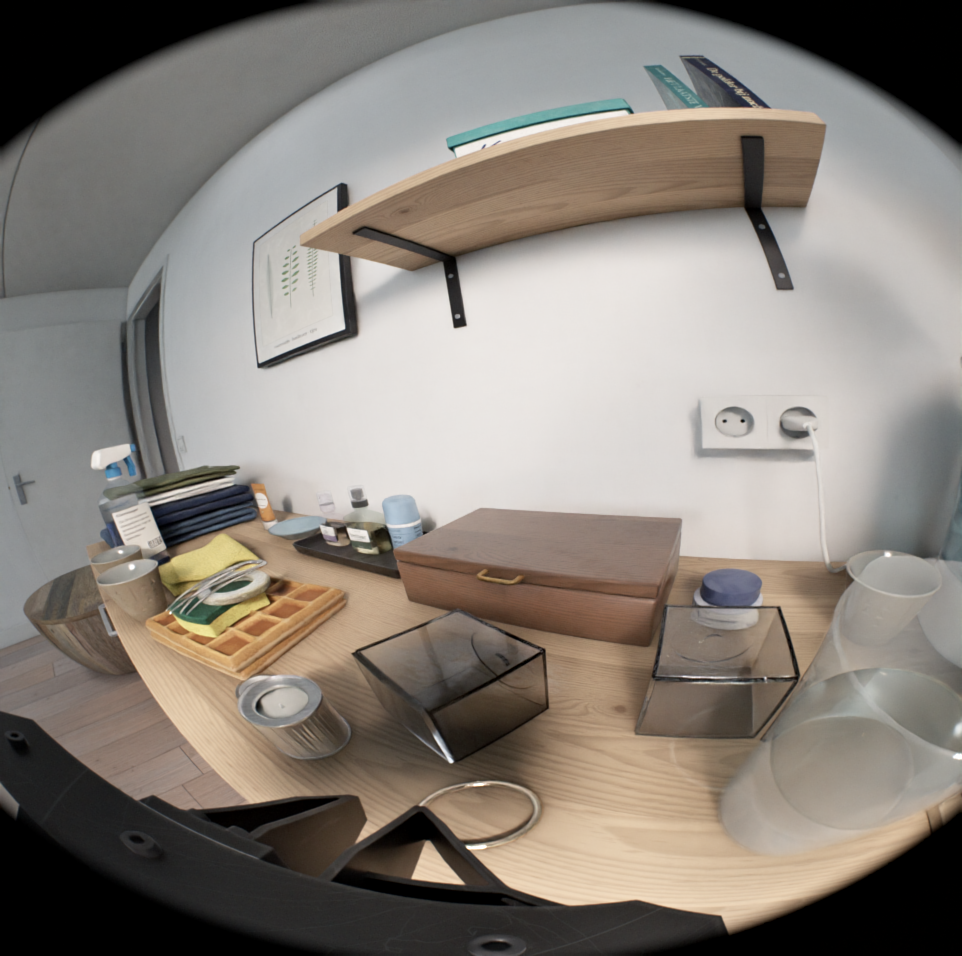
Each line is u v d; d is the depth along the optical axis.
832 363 0.284
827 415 0.278
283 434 0.795
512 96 0.276
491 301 0.460
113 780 0.348
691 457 0.404
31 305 0.938
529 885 0.055
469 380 0.518
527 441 0.505
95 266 1.044
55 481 1.252
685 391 0.384
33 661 0.793
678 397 0.390
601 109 0.156
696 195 0.248
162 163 0.516
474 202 0.293
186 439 1.182
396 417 0.606
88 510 1.424
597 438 0.456
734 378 0.350
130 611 0.308
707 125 0.115
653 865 0.056
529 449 0.507
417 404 0.577
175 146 0.446
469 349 0.501
